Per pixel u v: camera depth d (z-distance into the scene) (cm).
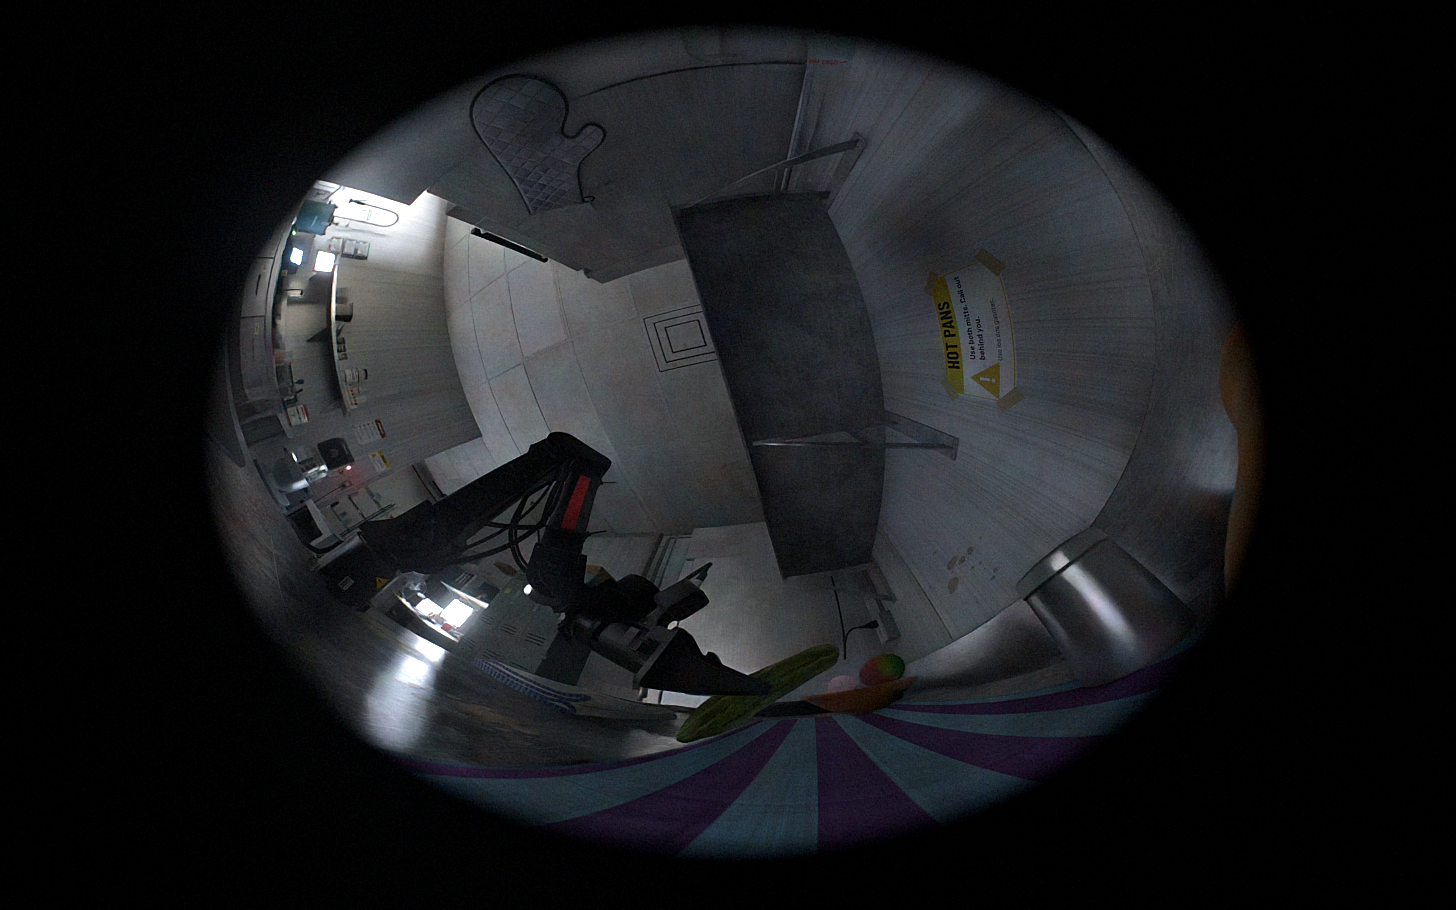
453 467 226.6
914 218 14.6
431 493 251.2
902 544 47.9
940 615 27.8
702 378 171.6
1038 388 12.7
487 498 18.9
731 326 42.7
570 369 169.3
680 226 32.2
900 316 30.8
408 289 77.4
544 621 95.2
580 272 132.2
